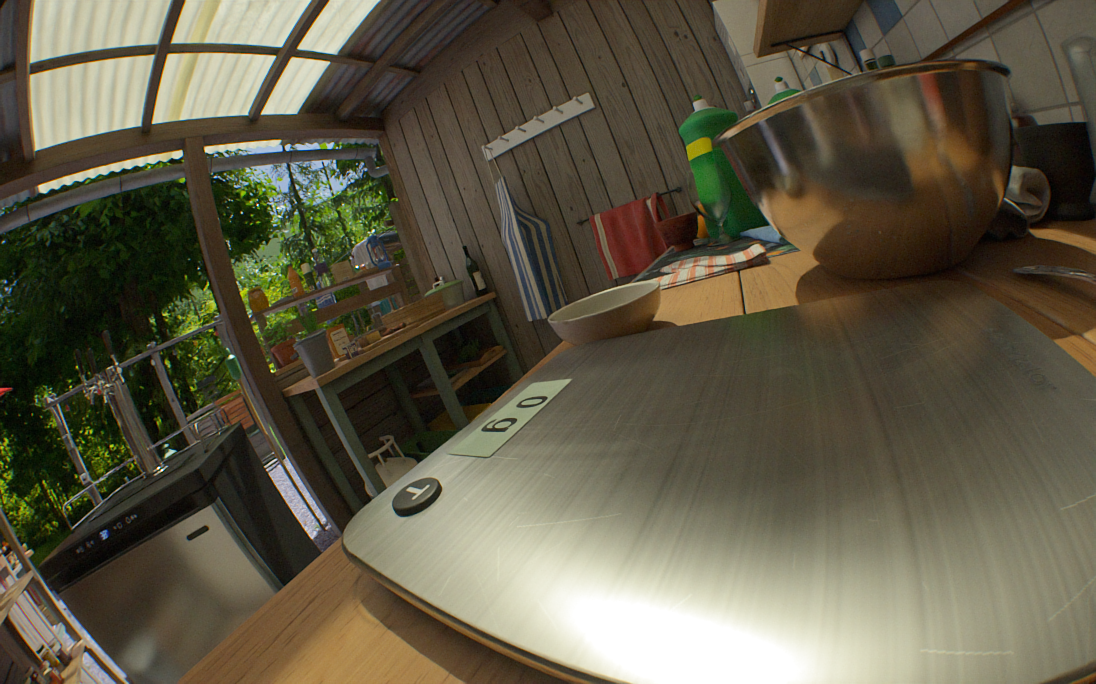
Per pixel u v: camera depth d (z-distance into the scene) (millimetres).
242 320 1335
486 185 2069
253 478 817
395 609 87
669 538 64
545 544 75
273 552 661
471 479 113
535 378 191
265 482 909
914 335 86
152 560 394
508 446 128
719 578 51
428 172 2198
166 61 700
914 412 60
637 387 137
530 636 52
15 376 2981
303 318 1797
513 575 68
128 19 381
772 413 88
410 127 2121
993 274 116
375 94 1949
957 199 107
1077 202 87
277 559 658
